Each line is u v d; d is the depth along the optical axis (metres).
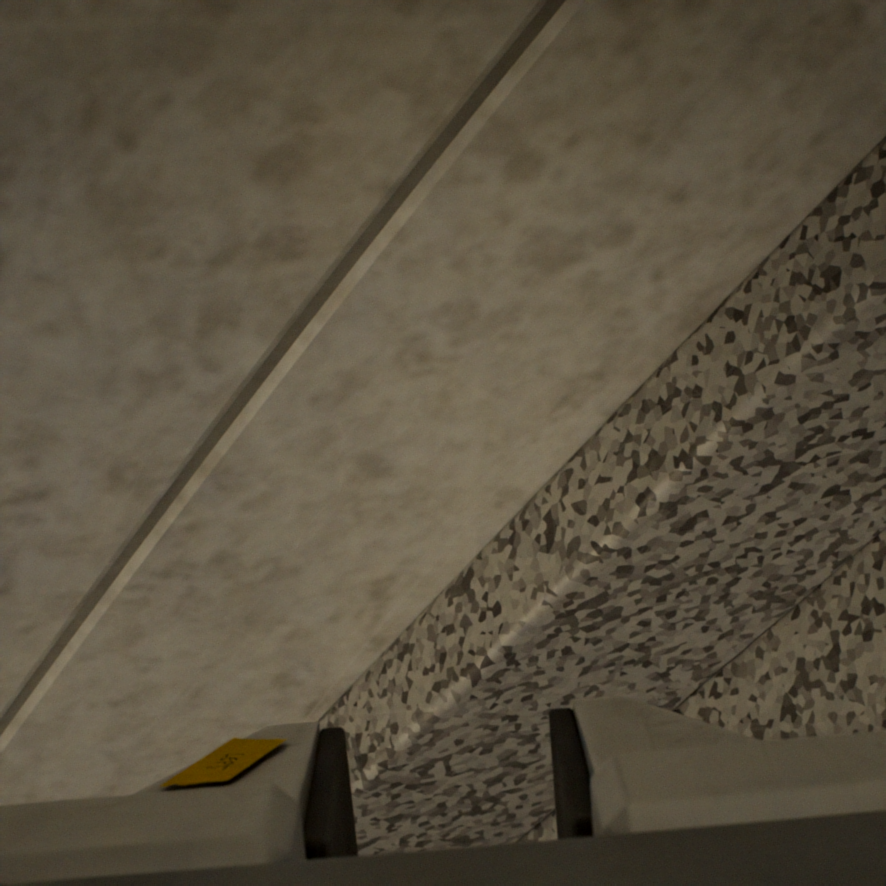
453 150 0.212
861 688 0.280
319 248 0.220
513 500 0.277
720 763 0.112
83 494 0.250
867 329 0.232
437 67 0.200
